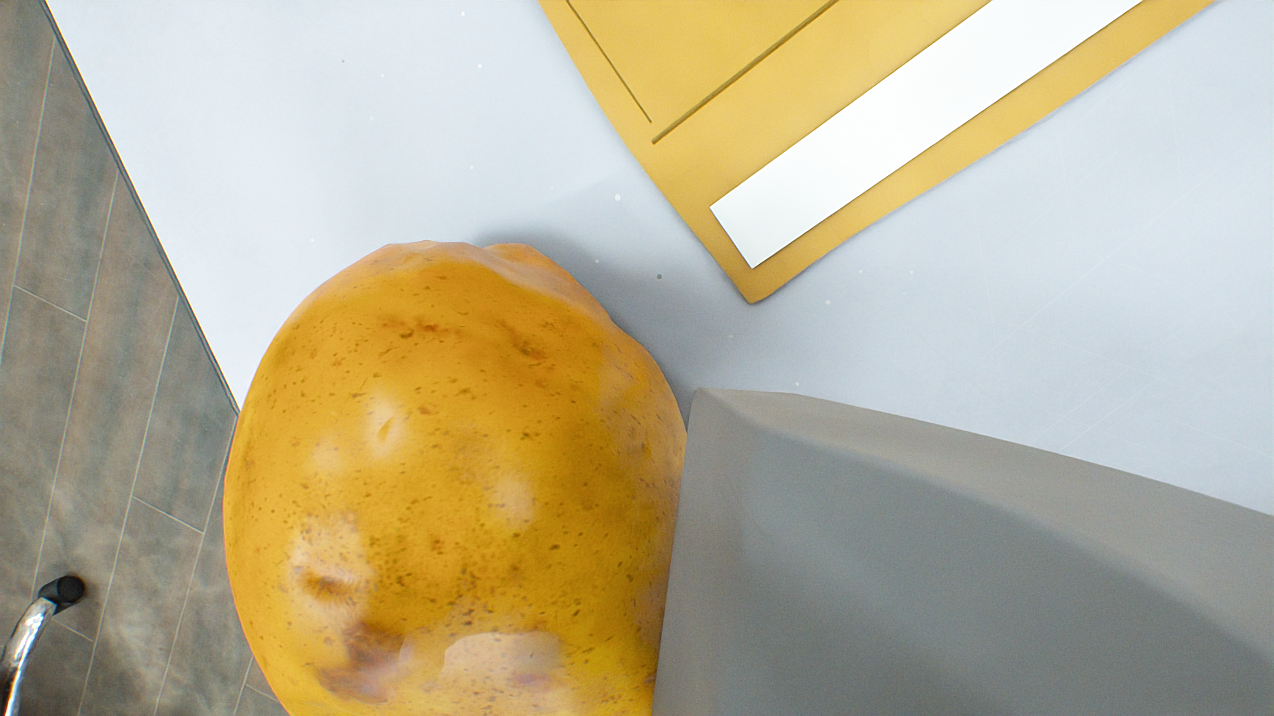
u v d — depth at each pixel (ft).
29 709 4.651
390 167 0.487
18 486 4.284
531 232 0.478
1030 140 0.411
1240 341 0.411
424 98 0.473
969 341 0.439
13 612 4.502
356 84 0.480
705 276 0.462
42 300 3.977
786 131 0.428
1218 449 0.425
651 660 0.316
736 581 0.196
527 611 0.285
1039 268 0.424
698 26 0.416
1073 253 0.418
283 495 0.293
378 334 0.303
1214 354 0.415
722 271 0.459
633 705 0.322
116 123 0.520
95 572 4.307
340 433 0.288
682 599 0.262
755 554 0.187
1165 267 0.411
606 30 0.430
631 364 0.359
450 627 0.281
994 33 0.396
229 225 0.520
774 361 0.465
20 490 4.288
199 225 0.524
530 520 0.286
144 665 4.384
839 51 0.414
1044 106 0.402
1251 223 0.398
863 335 0.451
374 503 0.280
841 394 0.461
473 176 0.478
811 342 0.458
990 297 0.432
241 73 0.494
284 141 0.498
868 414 0.217
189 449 3.993
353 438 0.286
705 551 0.232
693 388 0.479
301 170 0.500
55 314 3.979
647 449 0.332
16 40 3.677
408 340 0.303
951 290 0.435
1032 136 0.410
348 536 0.281
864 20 0.408
